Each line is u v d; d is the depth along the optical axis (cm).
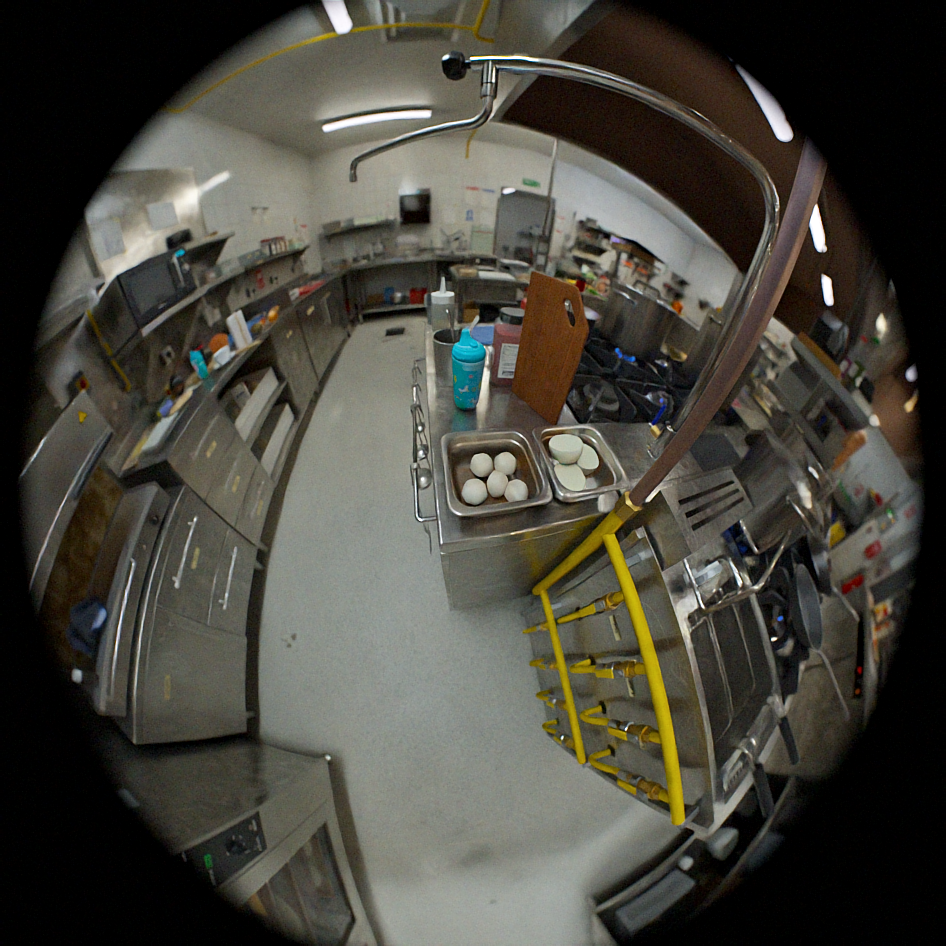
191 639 38.8
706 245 231.1
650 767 21.5
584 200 242.9
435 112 96.5
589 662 51.1
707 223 75.4
